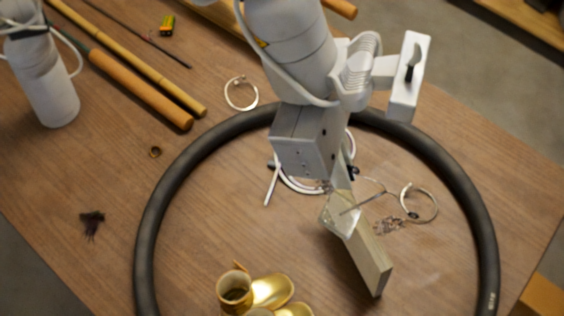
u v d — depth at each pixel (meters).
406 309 0.877
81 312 1.649
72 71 1.169
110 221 0.975
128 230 0.965
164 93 1.126
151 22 1.239
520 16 2.115
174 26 1.229
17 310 1.652
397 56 0.520
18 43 0.929
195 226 0.966
